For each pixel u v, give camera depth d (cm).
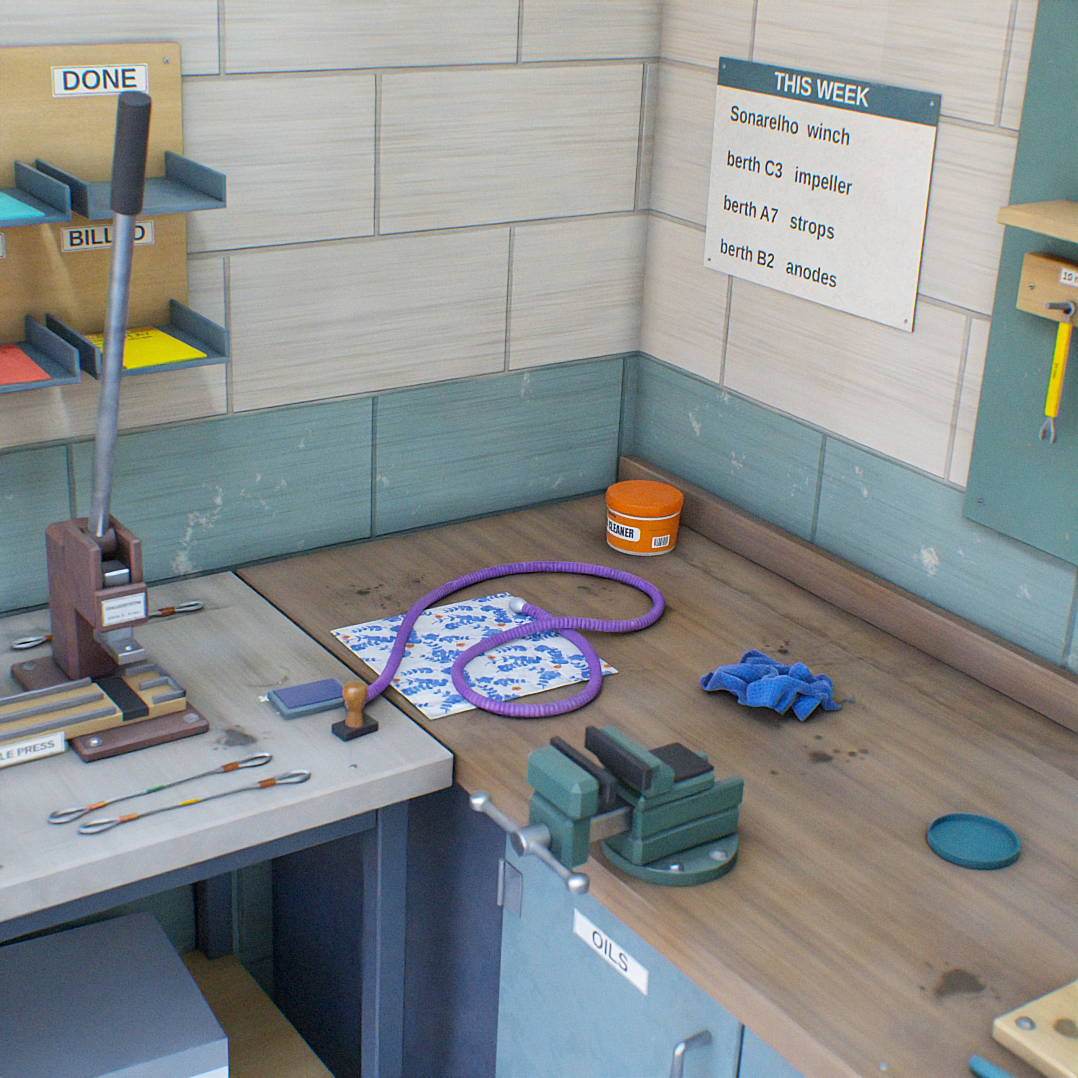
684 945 166.3
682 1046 168.9
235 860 190.0
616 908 175.3
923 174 215.8
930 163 214.5
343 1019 251.3
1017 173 201.3
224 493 237.8
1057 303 192.7
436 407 253.1
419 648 220.9
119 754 193.3
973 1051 152.0
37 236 209.6
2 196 199.6
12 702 195.9
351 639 222.5
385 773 192.4
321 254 233.8
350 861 239.5
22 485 220.6
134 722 196.8
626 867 175.3
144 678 203.2
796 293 238.8
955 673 221.8
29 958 222.5
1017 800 192.7
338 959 249.0
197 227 222.3
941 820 186.9
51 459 221.7
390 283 241.5
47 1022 210.9
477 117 240.5
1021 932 169.2
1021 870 179.5
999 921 170.7
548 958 194.6
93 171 210.8
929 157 214.5
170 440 230.4
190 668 213.5
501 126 243.2
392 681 212.1
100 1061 204.8
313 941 255.5
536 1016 199.3
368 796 191.8
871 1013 156.4
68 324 215.6
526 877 195.5
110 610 192.6
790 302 240.6
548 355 261.6
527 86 243.4
